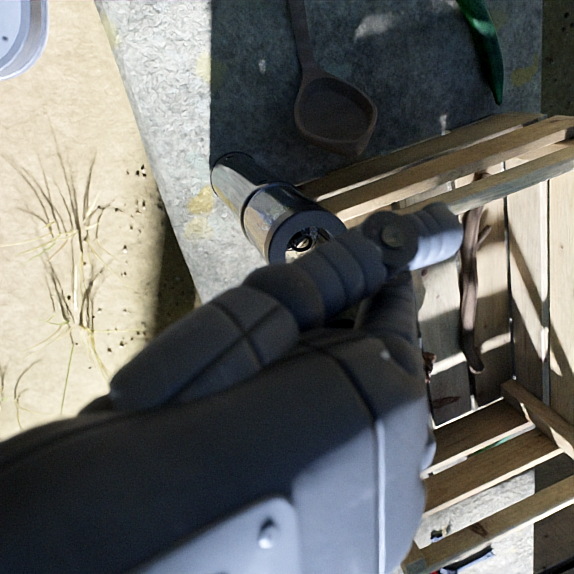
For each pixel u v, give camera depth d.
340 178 0.474
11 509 0.056
